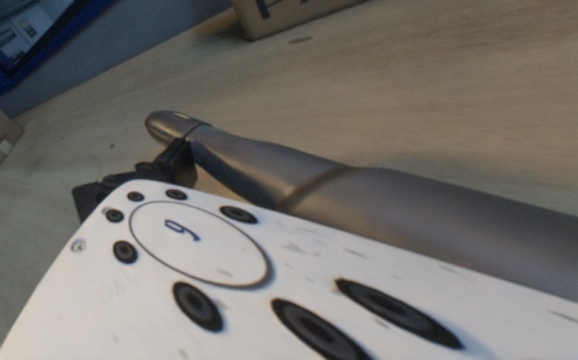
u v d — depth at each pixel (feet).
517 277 0.196
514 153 0.406
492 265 0.200
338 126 0.521
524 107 0.437
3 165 2.118
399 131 0.472
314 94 0.601
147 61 1.504
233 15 1.173
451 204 0.220
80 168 1.077
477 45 0.524
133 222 0.185
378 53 0.600
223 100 0.768
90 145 1.180
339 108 0.547
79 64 2.185
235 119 0.680
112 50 1.859
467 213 0.214
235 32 1.039
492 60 0.497
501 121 0.434
